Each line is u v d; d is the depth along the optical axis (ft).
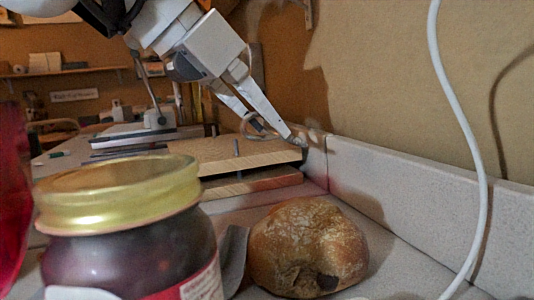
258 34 2.959
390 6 1.268
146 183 0.488
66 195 0.471
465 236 0.912
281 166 2.045
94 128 5.492
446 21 1.037
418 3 1.135
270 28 2.626
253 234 0.984
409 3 1.174
